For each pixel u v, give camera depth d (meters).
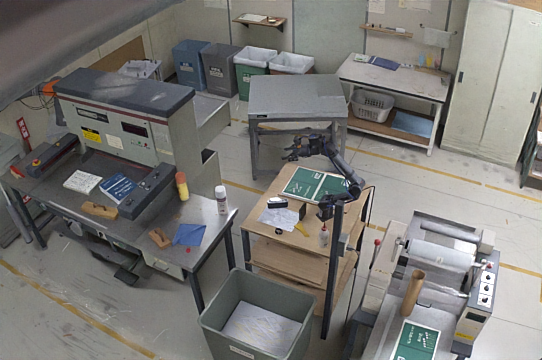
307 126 5.125
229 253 3.073
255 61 5.132
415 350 2.051
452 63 4.503
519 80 3.829
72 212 2.845
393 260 2.267
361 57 4.840
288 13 5.037
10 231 3.722
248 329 2.762
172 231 2.701
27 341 2.984
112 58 4.941
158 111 2.601
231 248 3.050
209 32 5.704
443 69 4.598
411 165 4.531
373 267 2.260
